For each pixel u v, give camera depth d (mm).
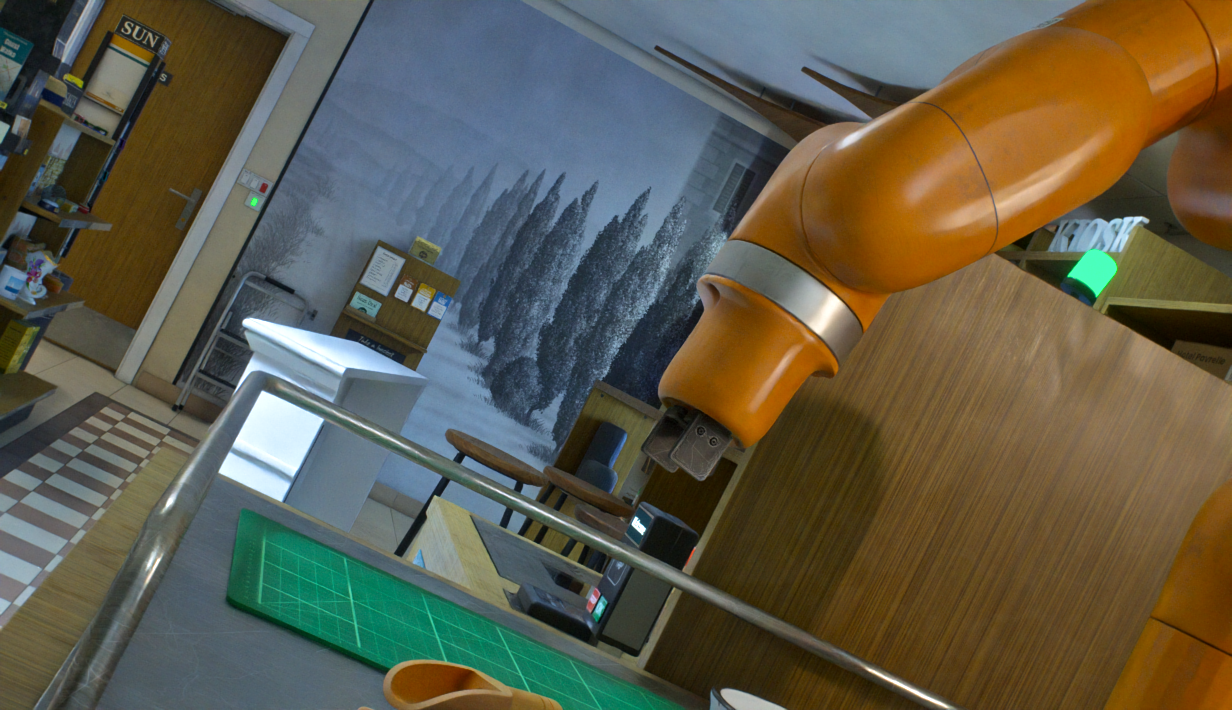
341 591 794
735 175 8624
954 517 1076
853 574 1065
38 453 5504
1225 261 6349
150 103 8160
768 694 1060
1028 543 1088
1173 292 5625
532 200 8422
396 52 8225
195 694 532
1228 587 809
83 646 434
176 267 8087
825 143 676
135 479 833
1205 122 766
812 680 1066
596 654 996
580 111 8434
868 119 7520
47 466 5378
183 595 647
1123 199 6674
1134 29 717
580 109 8433
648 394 8627
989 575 1084
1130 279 5590
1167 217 6630
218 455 567
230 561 749
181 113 8193
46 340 8176
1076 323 1082
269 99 8110
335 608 750
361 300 8141
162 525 442
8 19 4479
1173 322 5258
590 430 6728
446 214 8340
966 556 1080
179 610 622
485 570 1797
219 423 644
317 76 8159
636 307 8576
